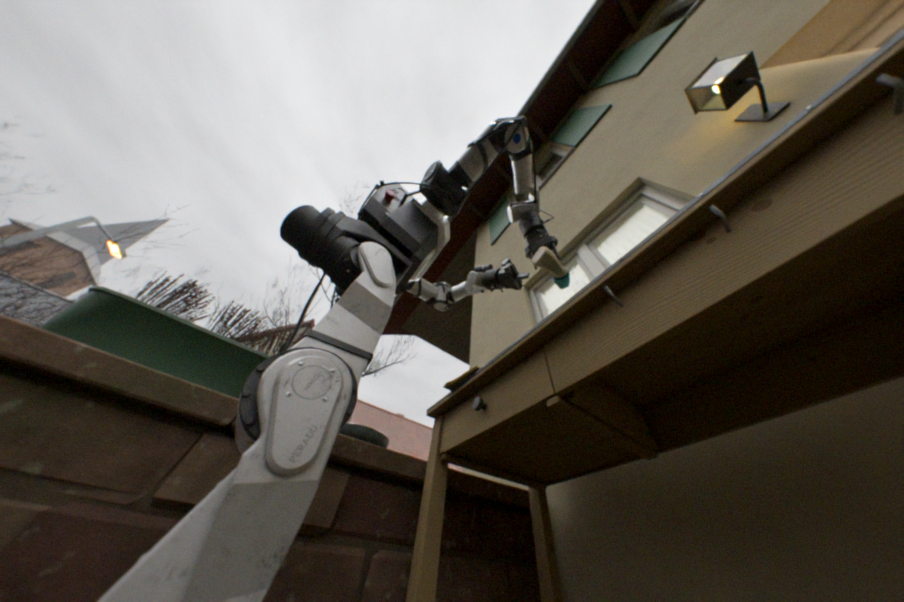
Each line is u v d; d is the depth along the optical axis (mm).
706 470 608
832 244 237
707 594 505
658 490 669
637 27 2747
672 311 333
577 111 3022
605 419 500
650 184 1372
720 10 1546
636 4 2737
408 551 587
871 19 928
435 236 781
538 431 549
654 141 1469
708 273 316
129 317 495
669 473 668
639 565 621
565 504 863
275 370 279
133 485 381
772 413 485
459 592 593
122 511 354
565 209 2031
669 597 548
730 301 290
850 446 449
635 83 2096
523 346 541
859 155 239
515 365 587
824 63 830
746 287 276
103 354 417
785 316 460
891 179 212
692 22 1780
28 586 274
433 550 514
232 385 553
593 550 722
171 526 377
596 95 2816
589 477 843
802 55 1031
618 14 2754
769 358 528
